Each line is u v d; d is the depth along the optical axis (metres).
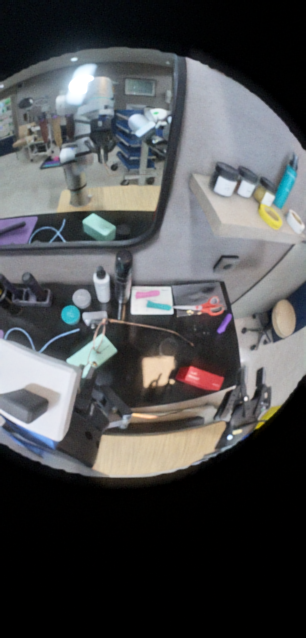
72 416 0.088
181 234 0.464
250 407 0.139
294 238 0.239
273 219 0.246
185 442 0.411
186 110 0.200
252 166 0.268
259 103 0.114
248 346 1.186
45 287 0.651
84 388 0.152
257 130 0.189
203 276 0.664
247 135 0.210
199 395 0.426
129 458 0.373
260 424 0.442
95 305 0.617
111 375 0.481
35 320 0.574
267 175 0.275
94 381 0.178
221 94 0.149
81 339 0.546
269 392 0.146
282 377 0.878
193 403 0.961
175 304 0.621
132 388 0.456
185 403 0.970
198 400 0.971
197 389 0.440
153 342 0.544
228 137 0.228
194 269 0.617
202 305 0.605
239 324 1.317
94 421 0.107
